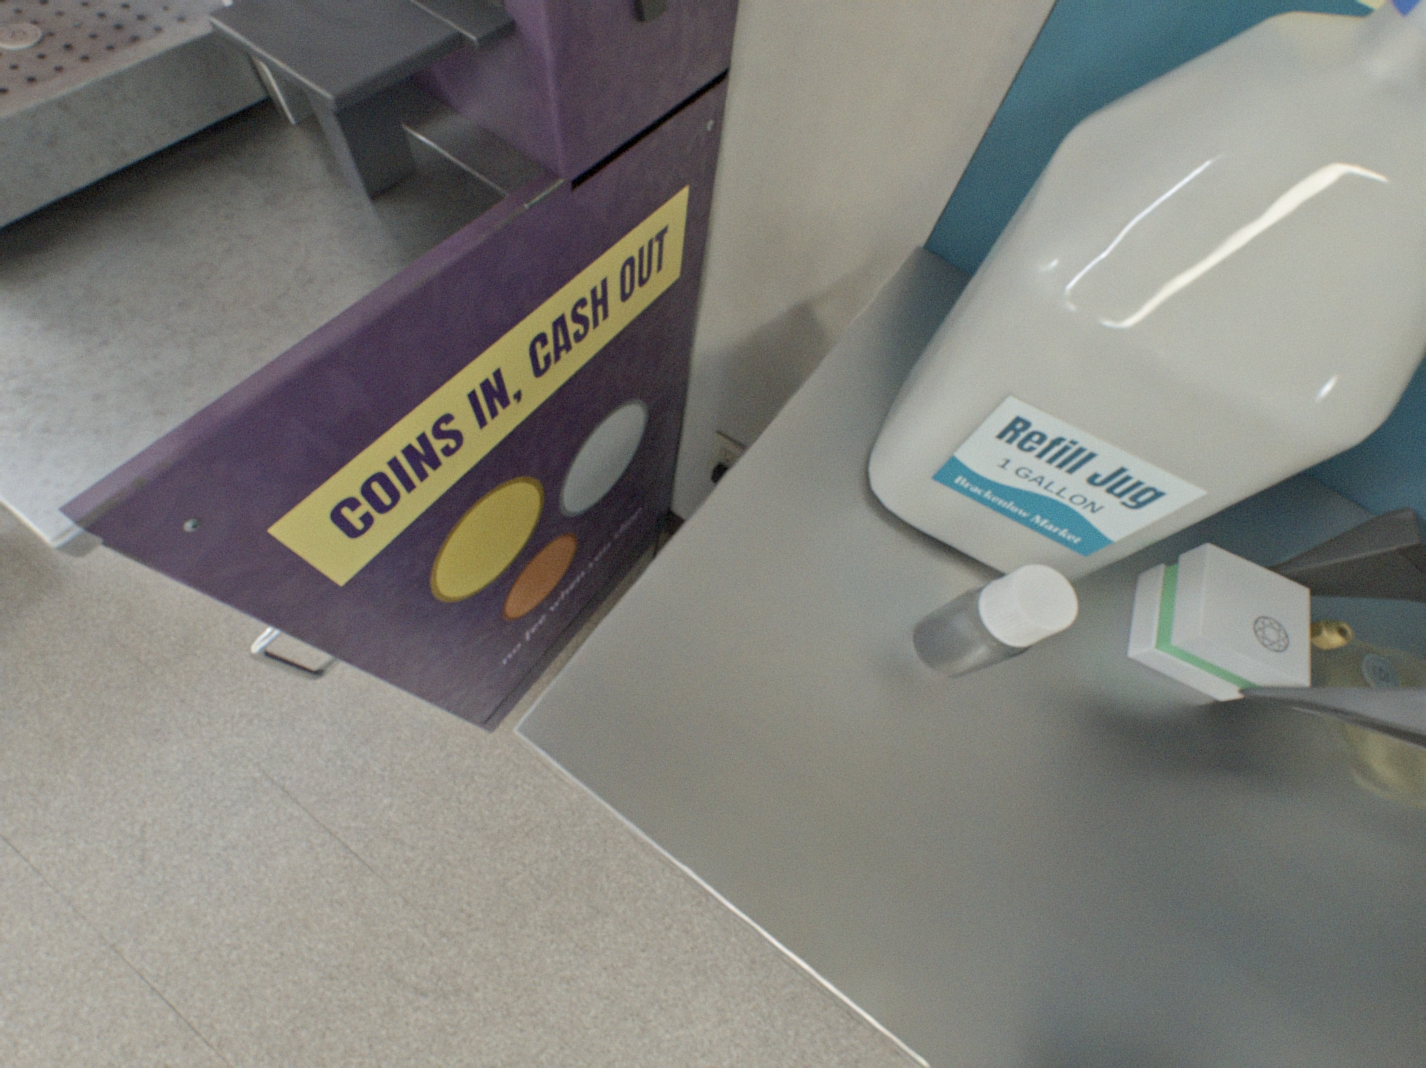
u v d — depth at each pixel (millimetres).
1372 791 331
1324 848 315
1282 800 322
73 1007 896
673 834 278
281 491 343
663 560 332
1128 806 310
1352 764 336
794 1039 992
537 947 998
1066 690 332
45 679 1063
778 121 504
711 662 313
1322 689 289
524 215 375
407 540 481
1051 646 341
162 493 284
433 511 487
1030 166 384
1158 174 192
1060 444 254
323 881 997
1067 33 328
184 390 293
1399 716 263
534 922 1011
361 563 446
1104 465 252
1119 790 313
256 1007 922
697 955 1022
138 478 273
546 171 387
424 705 1125
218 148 359
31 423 276
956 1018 263
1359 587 318
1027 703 326
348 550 425
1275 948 292
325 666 583
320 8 300
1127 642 349
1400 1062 279
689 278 633
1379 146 168
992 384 251
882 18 409
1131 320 204
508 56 339
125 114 318
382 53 293
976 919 280
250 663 1116
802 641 324
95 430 279
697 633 318
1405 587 309
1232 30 293
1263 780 326
